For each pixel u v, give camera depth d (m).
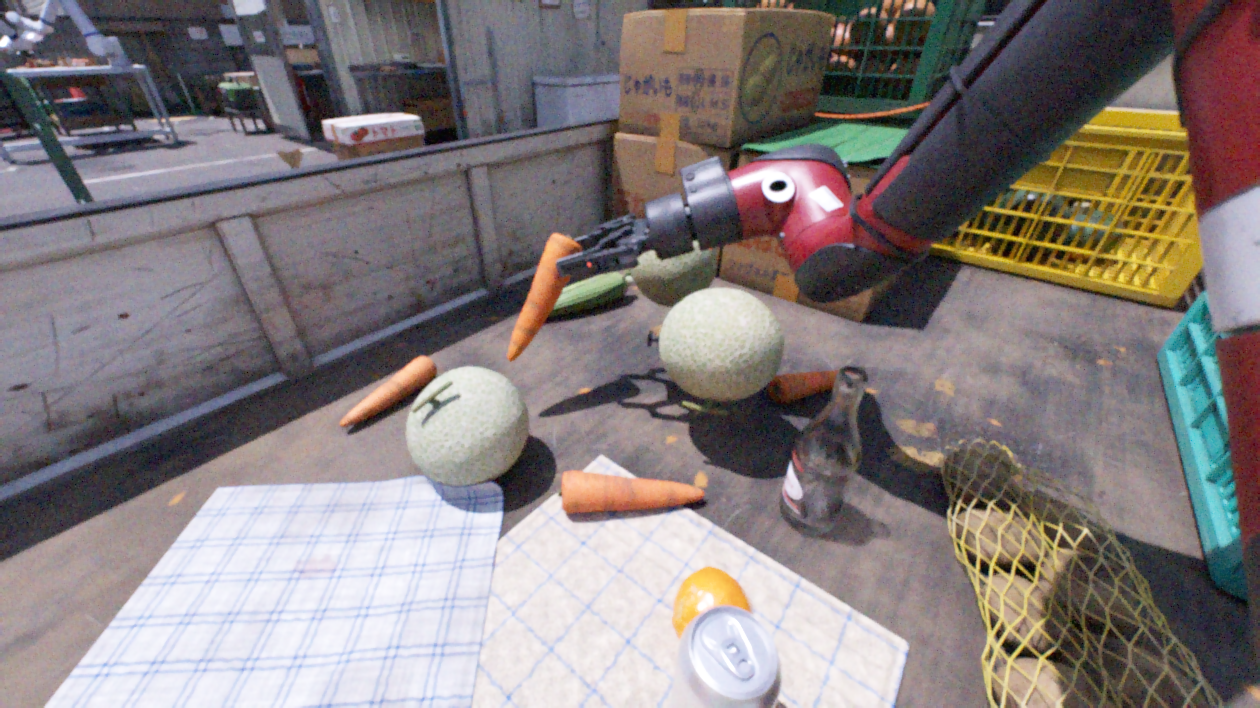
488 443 0.502
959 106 0.331
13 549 0.497
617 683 0.389
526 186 0.972
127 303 0.575
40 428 0.556
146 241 0.568
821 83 1.094
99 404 0.588
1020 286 1.013
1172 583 0.463
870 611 0.441
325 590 0.458
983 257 1.076
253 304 0.667
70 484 0.569
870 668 0.398
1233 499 0.492
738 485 0.566
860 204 0.417
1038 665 0.349
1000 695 0.362
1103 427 0.648
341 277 0.756
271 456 0.607
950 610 0.442
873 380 0.738
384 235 0.784
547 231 1.061
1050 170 0.952
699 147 0.946
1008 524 0.464
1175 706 0.339
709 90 0.882
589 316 0.909
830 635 0.420
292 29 9.045
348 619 0.435
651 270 0.702
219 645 0.417
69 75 5.446
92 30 5.179
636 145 1.038
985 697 0.384
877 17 1.028
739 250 0.985
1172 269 0.894
